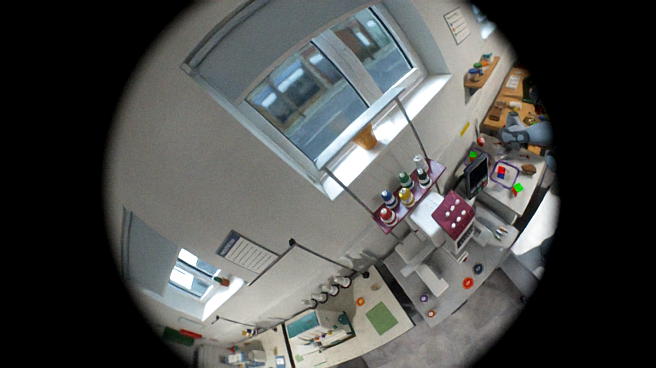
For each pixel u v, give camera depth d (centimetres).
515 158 64.7
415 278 88.2
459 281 66.8
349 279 96.3
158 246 64.4
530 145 89.1
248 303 103.1
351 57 70.7
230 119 53.2
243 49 45.6
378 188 89.6
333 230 92.3
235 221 71.4
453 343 72.5
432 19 52.3
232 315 107.0
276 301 106.3
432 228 57.0
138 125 35.9
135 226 53.3
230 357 91.1
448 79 70.4
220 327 114.6
